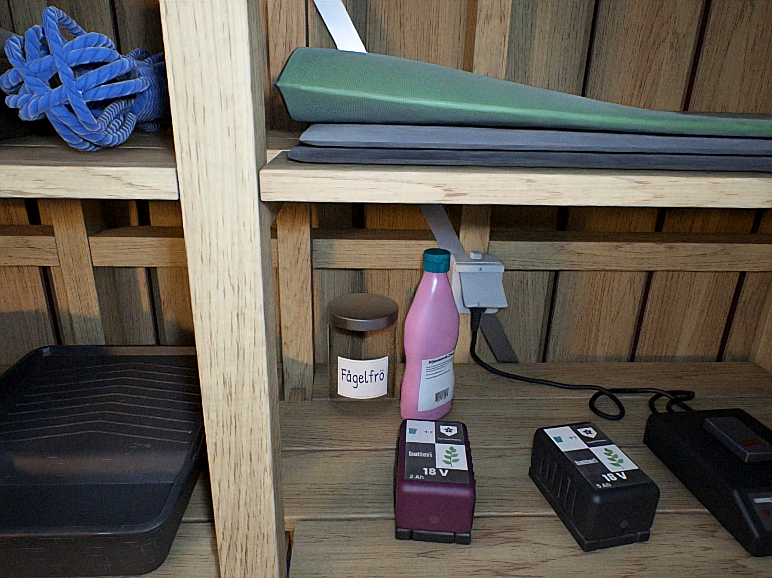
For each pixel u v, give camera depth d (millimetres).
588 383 797
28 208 811
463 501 484
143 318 876
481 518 538
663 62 776
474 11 693
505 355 852
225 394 354
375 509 546
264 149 334
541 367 840
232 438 367
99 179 304
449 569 480
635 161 333
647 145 326
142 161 326
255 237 318
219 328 337
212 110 292
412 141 315
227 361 346
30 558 446
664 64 777
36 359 714
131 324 879
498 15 681
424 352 646
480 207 767
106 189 306
